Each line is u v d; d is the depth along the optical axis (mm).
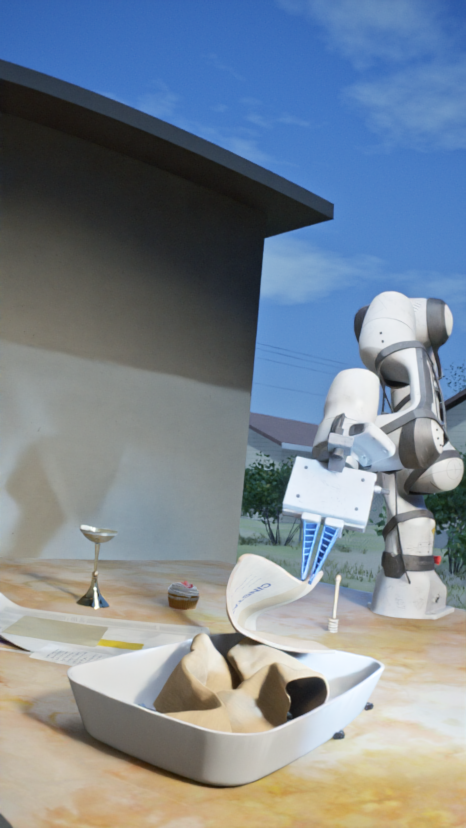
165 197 3757
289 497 952
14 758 505
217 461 4003
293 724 516
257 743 486
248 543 12102
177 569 1860
